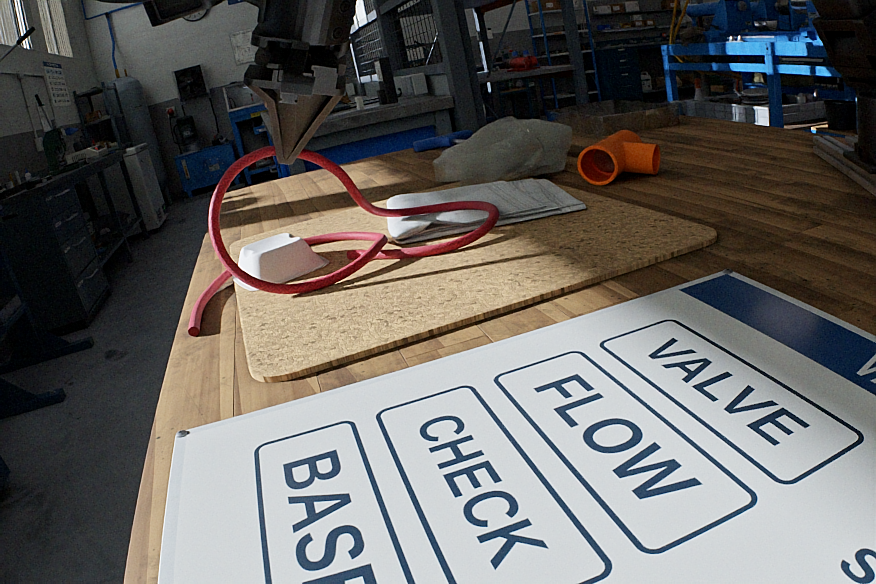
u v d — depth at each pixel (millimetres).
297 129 386
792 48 2620
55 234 2850
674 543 158
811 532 147
